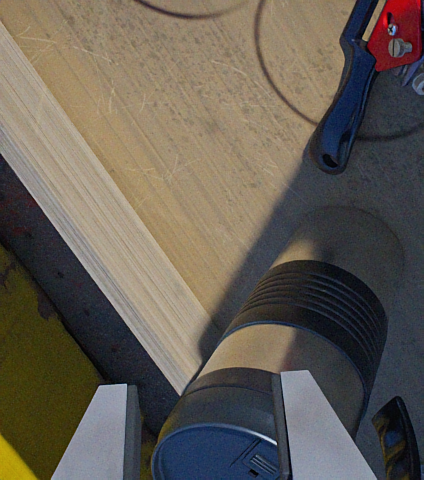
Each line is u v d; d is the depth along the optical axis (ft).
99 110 2.493
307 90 2.297
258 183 2.460
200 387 2.042
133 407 0.877
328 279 2.227
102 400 0.883
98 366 6.966
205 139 2.443
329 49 2.230
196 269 2.649
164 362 2.601
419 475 2.167
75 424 6.266
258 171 2.443
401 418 2.233
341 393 2.073
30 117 2.440
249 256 2.577
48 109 2.485
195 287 2.680
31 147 2.421
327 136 2.278
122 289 2.522
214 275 2.641
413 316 2.517
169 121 2.448
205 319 2.696
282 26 2.237
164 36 2.337
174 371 2.606
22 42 2.461
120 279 2.520
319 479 0.787
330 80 2.267
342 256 2.289
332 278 2.231
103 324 6.804
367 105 2.270
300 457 0.808
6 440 5.892
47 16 2.403
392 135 2.288
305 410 0.854
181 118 2.434
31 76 2.472
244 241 2.559
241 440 1.980
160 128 2.466
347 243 2.321
